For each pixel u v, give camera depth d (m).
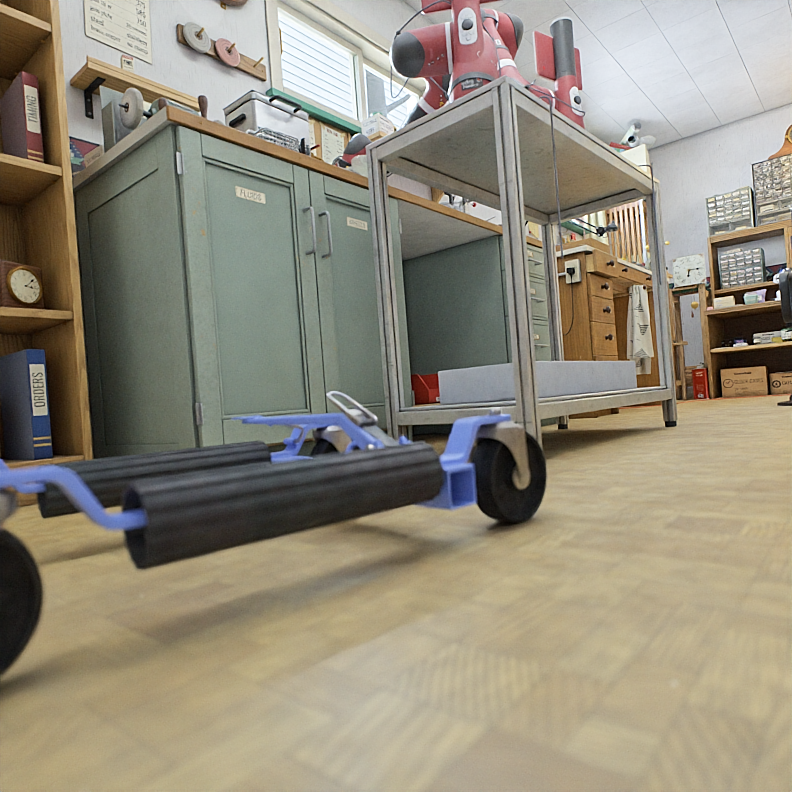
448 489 0.649
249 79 2.213
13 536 0.390
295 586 0.564
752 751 0.266
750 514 0.712
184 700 0.354
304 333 1.575
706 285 4.938
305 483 0.528
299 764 0.282
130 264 1.484
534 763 0.269
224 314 1.391
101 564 0.710
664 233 5.134
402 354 1.887
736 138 4.744
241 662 0.402
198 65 2.045
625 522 0.720
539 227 4.096
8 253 1.544
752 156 4.678
